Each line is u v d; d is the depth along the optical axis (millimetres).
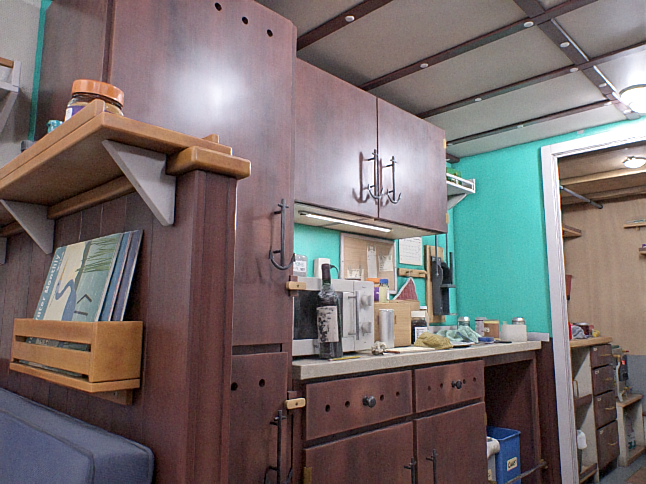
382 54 1845
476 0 1524
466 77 2024
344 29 1683
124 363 644
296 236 2112
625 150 2930
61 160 679
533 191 2744
